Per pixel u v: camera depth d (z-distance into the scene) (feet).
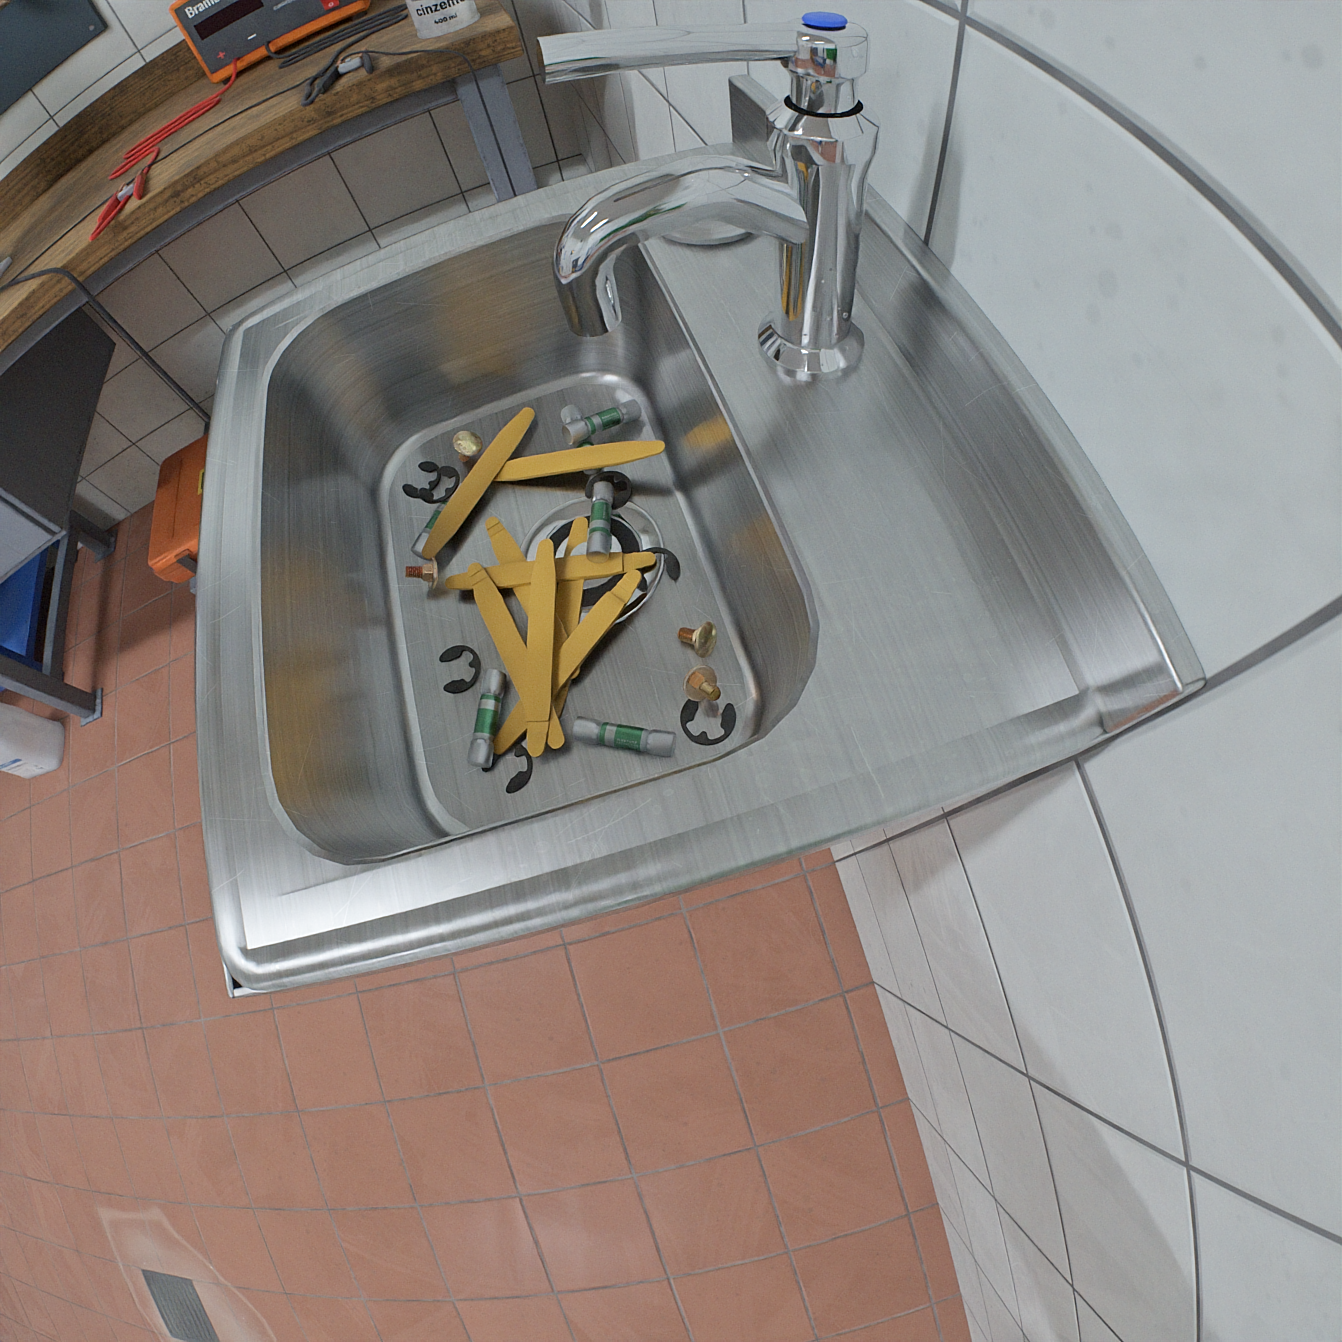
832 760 0.701
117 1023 3.521
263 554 0.916
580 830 0.715
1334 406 0.279
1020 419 0.637
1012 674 0.700
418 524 1.351
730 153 1.051
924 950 1.953
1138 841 0.707
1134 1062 0.779
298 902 0.731
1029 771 0.760
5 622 4.217
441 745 1.198
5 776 4.292
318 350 1.120
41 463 2.498
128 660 4.361
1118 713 0.632
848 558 0.766
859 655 0.730
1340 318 0.239
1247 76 0.188
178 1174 3.160
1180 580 0.525
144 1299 2.829
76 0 1.123
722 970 3.235
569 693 1.194
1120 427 0.534
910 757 0.690
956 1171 2.163
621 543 1.268
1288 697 0.416
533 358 1.335
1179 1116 0.653
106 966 3.654
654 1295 2.738
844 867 3.063
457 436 1.321
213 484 0.953
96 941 3.719
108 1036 3.499
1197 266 0.348
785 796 0.697
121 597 4.574
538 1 2.348
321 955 0.704
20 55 1.187
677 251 0.966
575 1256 2.853
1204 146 0.269
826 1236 2.741
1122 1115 0.824
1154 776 0.648
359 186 3.166
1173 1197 0.654
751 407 0.847
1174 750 0.601
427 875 0.722
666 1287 2.747
